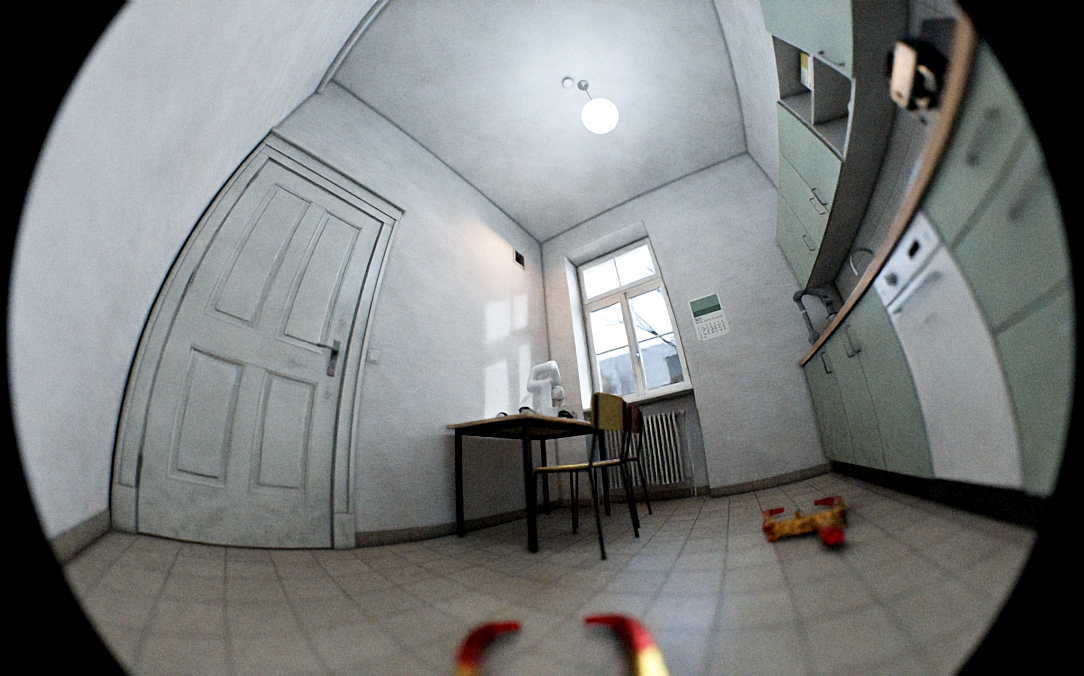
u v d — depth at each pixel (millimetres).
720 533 1067
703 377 2262
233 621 252
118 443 332
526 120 2317
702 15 1266
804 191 1257
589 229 3547
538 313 3386
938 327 348
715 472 1955
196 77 253
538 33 1552
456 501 1641
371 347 1589
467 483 1864
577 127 2407
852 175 815
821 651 188
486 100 2088
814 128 858
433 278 2175
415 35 1426
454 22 1392
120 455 327
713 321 2341
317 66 1076
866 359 806
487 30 1494
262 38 399
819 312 1770
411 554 1131
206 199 766
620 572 886
